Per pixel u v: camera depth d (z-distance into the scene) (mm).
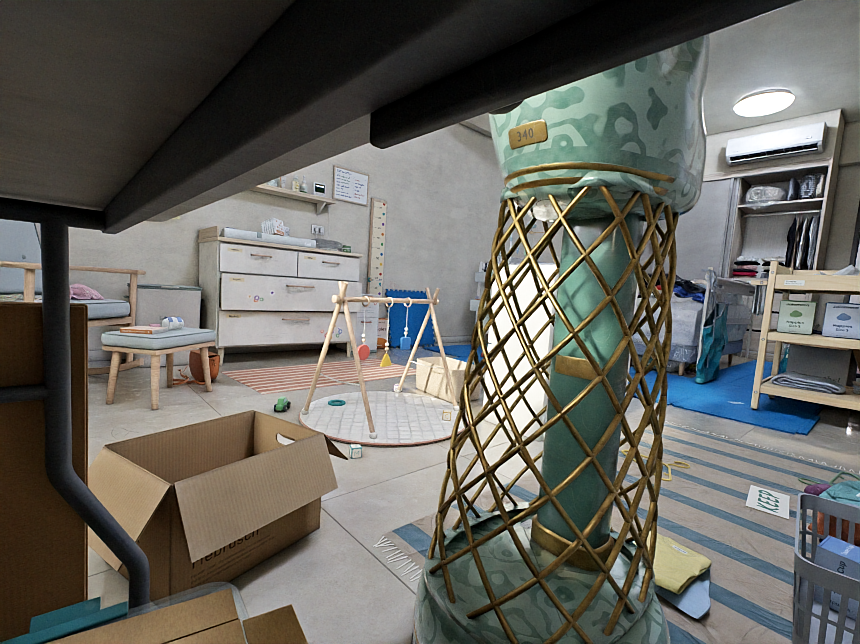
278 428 1135
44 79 176
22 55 157
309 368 2988
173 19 127
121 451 915
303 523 1020
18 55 157
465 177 4918
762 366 2565
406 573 923
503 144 586
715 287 3564
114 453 858
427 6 73
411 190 4412
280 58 120
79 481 551
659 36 62
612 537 779
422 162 4468
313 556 959
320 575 899
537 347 1813
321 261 3274
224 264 2810
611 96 496
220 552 837
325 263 3299
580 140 517
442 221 4754
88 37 141
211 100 173
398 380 2810
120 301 2264
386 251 4286
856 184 5187
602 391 666
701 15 58
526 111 534
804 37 3613
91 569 876
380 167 4127
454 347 4543
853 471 1712
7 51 155
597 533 688
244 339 2951
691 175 599
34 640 420
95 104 198
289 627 456
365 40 88
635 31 64
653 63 496
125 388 2206
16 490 547
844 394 2468
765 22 3453
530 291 1839
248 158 164
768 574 1000
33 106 207
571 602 612
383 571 924
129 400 2010
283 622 462
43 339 515
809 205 5304
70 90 185
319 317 3316
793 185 5258
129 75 166
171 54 148
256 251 2939
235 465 841
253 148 150
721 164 5662
